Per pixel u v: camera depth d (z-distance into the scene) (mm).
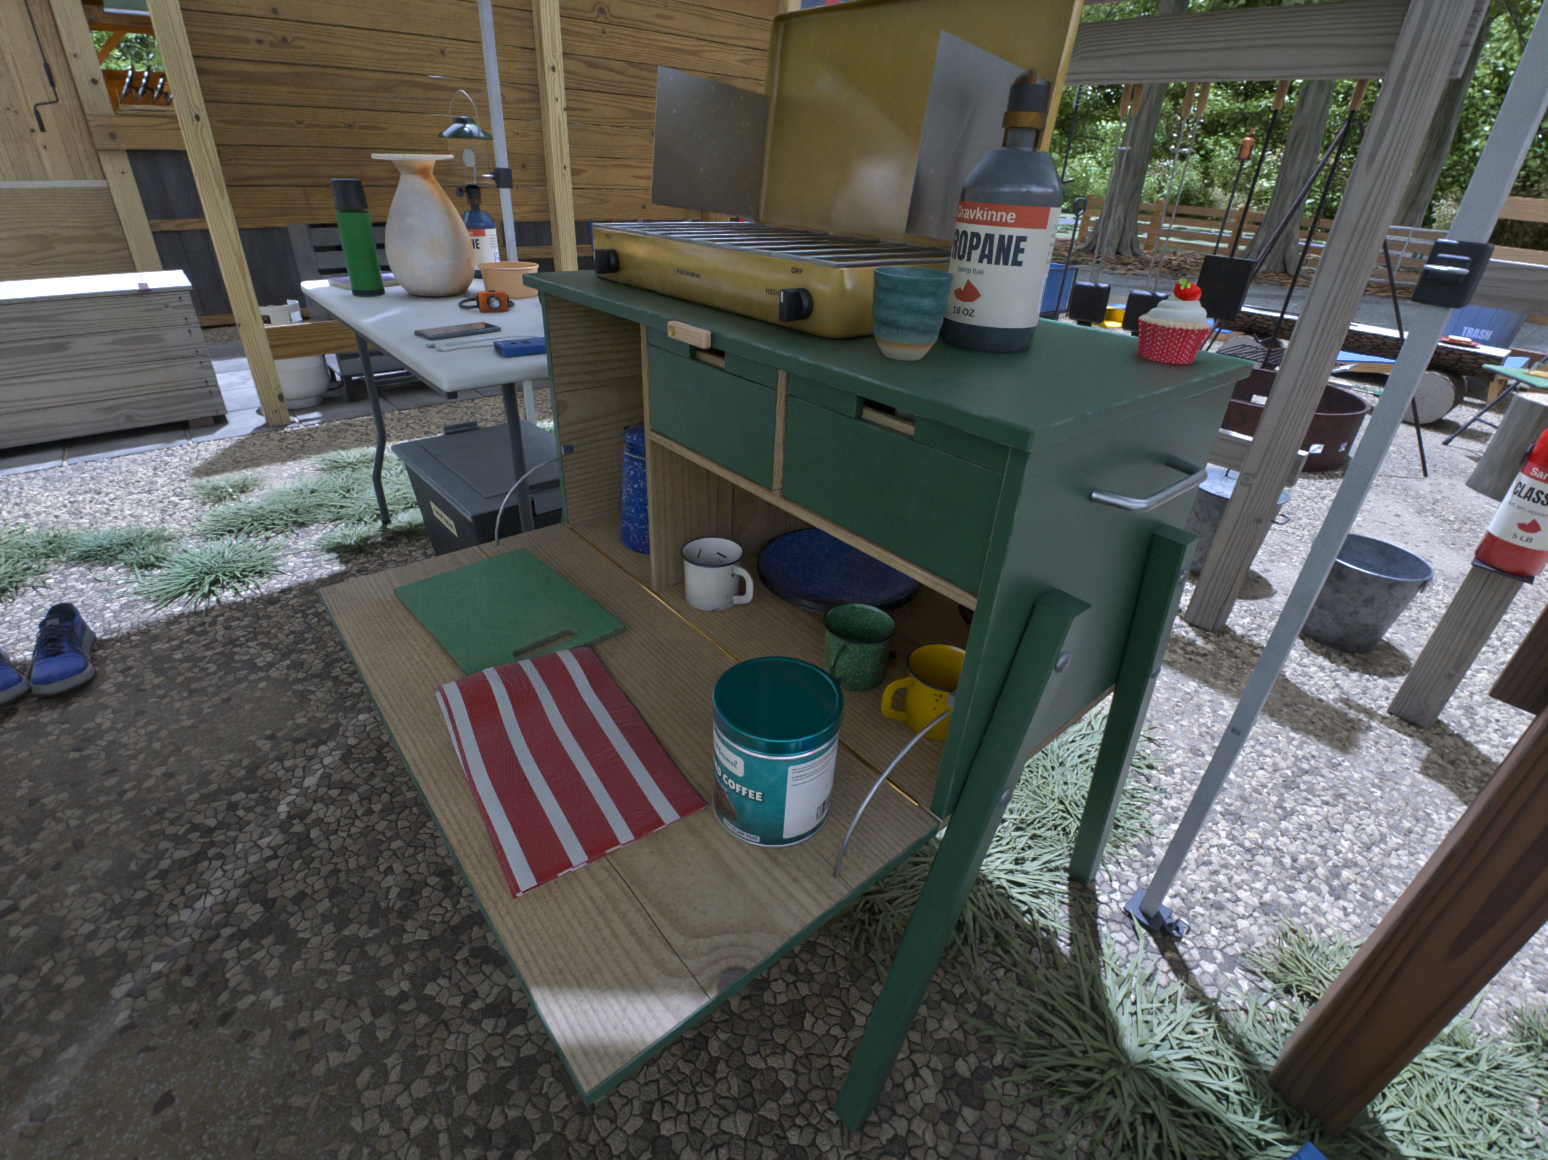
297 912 1106
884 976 1051
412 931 1091
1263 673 914
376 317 1527
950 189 752
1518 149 606
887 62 957
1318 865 1269
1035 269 678
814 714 647
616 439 1262
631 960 580
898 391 576
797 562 1154
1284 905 1192
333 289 1830
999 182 644
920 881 1185
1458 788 1448
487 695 827
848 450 680
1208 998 1050
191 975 1006
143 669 1600
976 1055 971
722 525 1119
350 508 2337
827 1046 975
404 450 1923
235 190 2706
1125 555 754
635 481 1134
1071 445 564
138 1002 966
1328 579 1840
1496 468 2948
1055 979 1071
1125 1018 1002
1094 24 1790
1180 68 1677
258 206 2772
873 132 998
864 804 635
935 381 599
